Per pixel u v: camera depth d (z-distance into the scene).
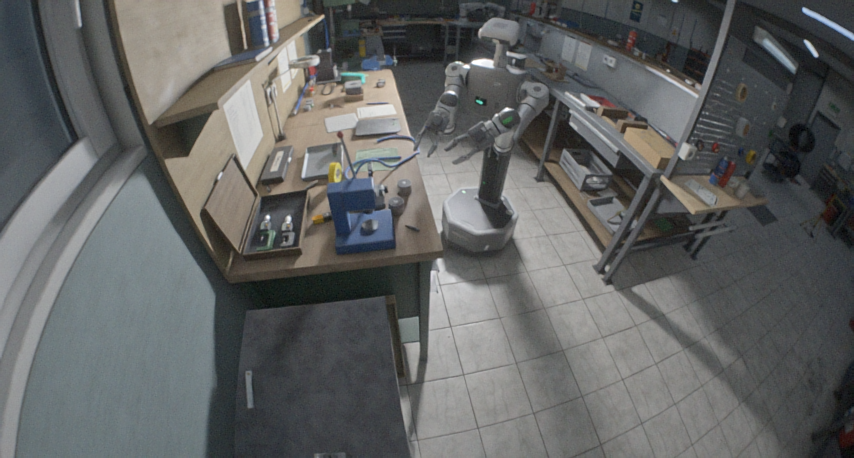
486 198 2.095
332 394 0.616
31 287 0.182
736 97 0.983
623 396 1.424
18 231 0.157
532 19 2.987
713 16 5.582
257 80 1.099
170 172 0.541
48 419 0.129
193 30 0.550
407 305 1.228
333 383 0.635
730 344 1.590
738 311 1.793
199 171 0.680
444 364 1.578
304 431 0.547
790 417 1.051
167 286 0.541
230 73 0.656
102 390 0.267
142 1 0.313
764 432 1.054
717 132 1.168
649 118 1.947
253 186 0.999
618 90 2.205
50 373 0.165
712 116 1.085
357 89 1.725
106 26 0.257
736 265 2.167
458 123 3.590
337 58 2.831
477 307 1.842
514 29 1.162
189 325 0.605
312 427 0.556
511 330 1.737
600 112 1.838
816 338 1.468
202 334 0.658
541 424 1.345
